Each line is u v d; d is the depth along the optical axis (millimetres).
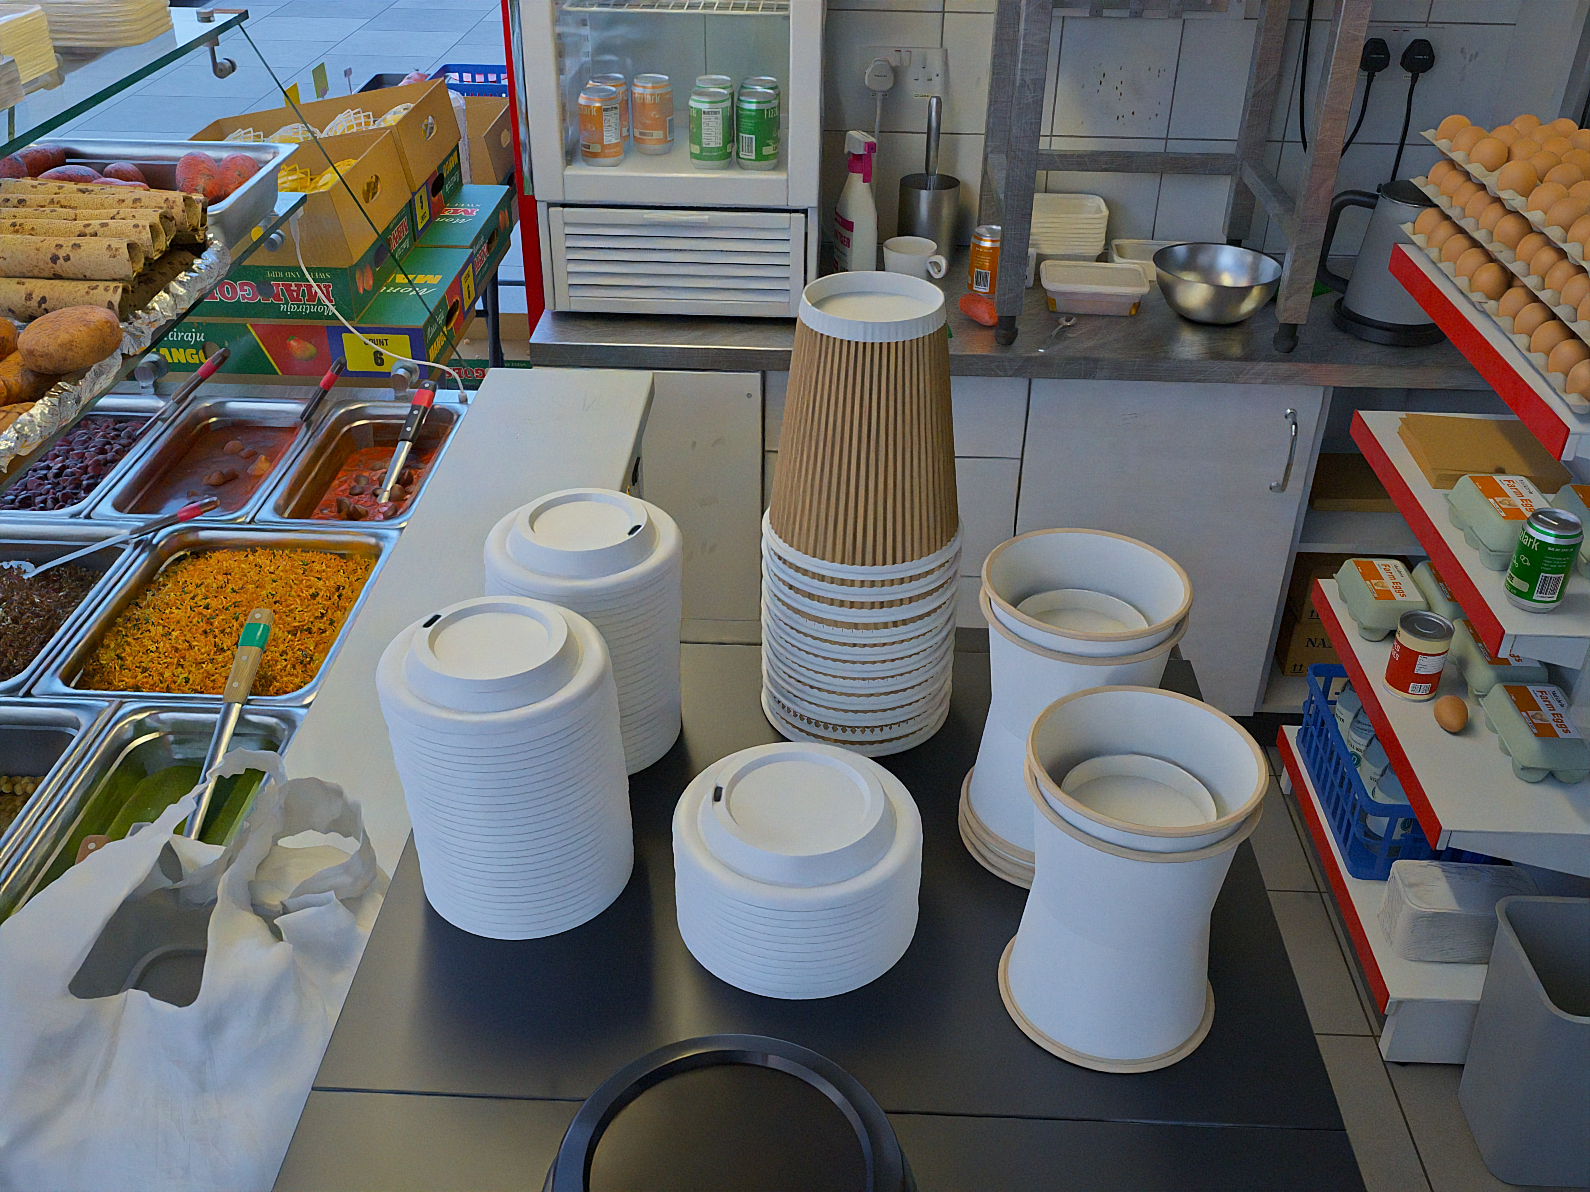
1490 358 1781
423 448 1907
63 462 1757
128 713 1326
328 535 1608
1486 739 2045
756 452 2359
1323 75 2075
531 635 554
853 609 639
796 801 568
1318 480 2632
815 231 2261
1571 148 1873
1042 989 533
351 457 1884
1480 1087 1980
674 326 2333
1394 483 2074
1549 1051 1798
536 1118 507
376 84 3913
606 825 573
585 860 570
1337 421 2817
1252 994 559
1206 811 516
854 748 678
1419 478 2056
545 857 558
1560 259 1698
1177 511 2431
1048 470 2401
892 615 639
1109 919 499
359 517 1748
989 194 2548
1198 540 2459
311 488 1757
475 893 568
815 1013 549
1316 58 2486
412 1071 523
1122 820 516
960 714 707
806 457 617
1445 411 2612
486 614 566
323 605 1501
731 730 694
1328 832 2328
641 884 605
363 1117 507
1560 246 1619
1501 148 1861
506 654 544
